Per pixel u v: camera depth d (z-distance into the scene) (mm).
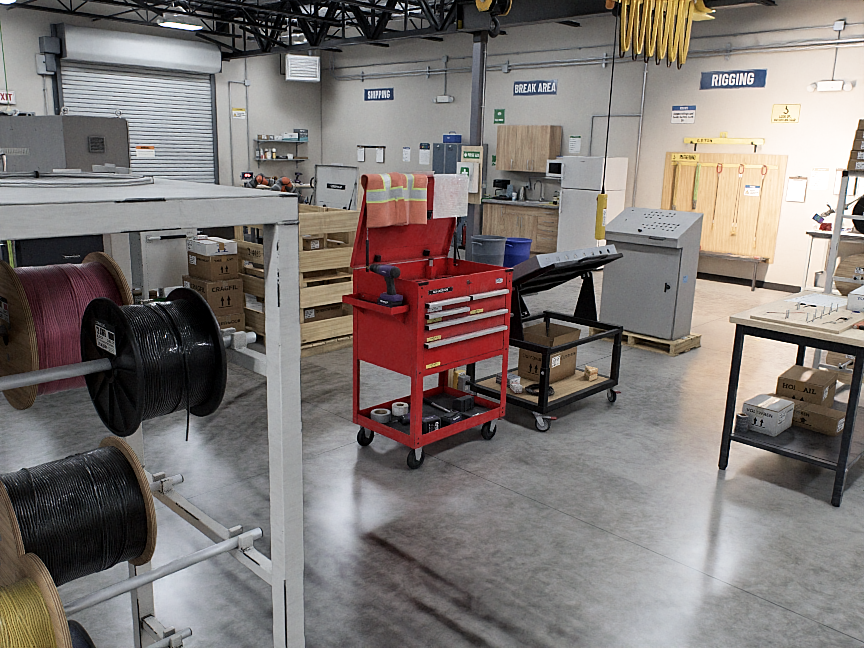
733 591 3017
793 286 9673
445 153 13053
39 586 1072
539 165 11844
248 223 1042
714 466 4223
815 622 2831
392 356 3993
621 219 6846
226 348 1251
